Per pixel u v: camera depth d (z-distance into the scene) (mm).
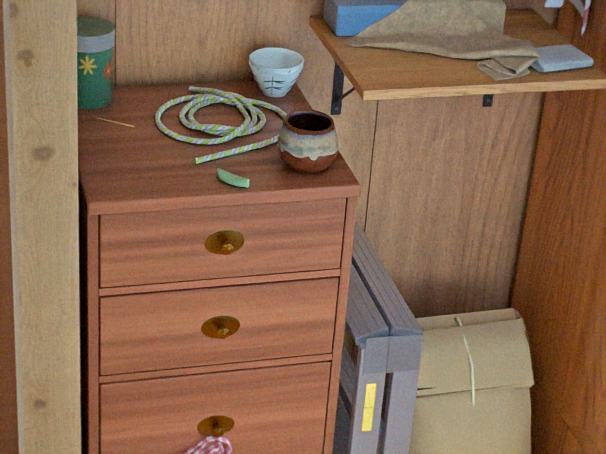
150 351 2057
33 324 1873
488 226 2599
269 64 2273
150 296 2011
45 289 1852
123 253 1965
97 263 1964
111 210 1918
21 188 1771
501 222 2603
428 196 2532
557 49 2201
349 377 2472
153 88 2246
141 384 2081
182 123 2133
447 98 2442
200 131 2121
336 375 2172
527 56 2160
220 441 2154
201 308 2044
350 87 2382
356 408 2177
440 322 2456
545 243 2498
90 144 2058
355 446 2214
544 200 2490
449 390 2400
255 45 2298
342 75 2363
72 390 1941
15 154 1747
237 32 2278
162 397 2103
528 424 2456
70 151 1764
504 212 2593
